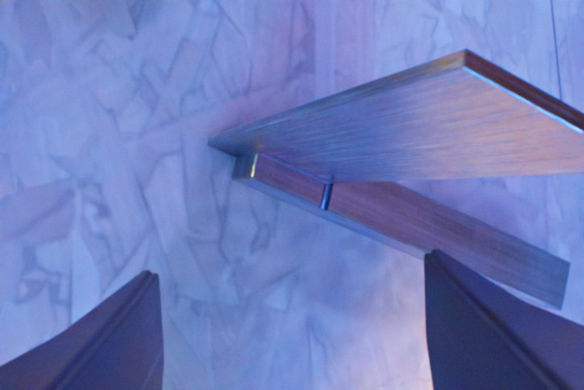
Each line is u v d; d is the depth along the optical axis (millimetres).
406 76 143
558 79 378
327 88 332
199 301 311
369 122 179
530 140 147
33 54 287
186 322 309
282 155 268
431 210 314
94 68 296
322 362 331
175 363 307
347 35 336
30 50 287
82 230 294
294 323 326
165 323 306
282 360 324
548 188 376
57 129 290
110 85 298
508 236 328
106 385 84
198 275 311
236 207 317
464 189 358
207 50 312
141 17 302
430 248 314
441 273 101
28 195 287
